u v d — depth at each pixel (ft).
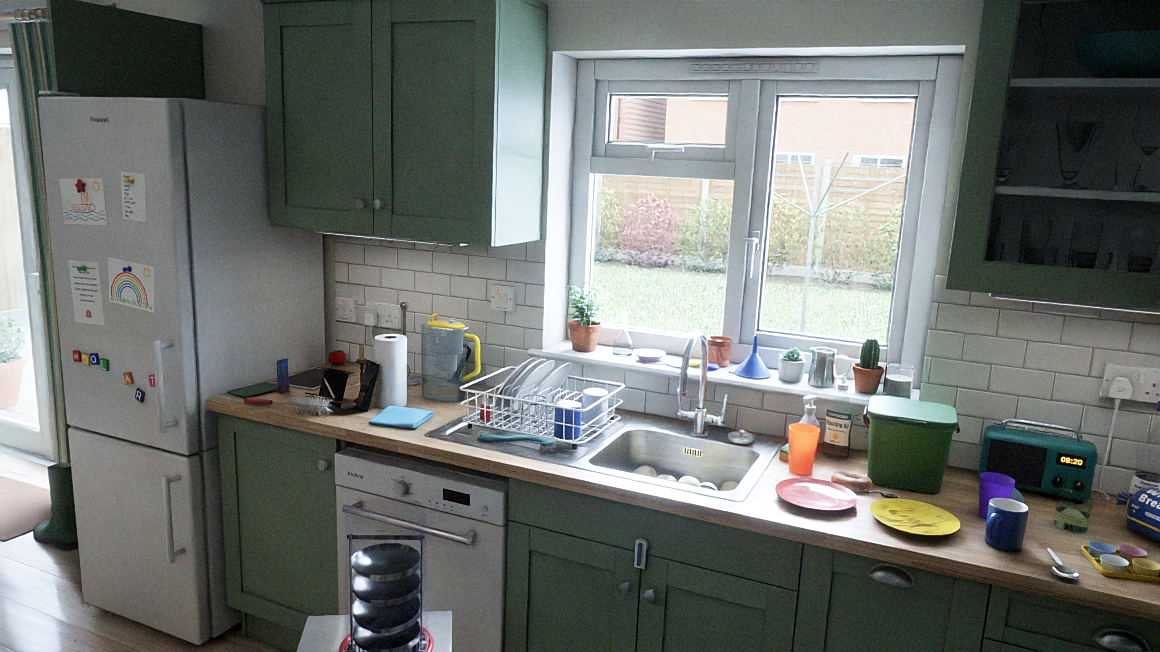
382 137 8.391
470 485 7.544
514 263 9.185
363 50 8.310
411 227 8.431
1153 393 6.775
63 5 8.918
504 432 8.086
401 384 8.632
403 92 8.225
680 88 8.758
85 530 9.678
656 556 6.937
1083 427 7.103
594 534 7.142
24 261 13.896
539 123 8.649
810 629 6.461
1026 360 7.201
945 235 7.320
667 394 8.686
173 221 8.212
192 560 8.964
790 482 6.949
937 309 7.439
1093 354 6.984
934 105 7.709
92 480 9.460
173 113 8.047
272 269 9.469
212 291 8.736
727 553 6.648
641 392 8.803
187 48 10.376
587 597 7.313
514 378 8.559
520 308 9.251
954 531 6.094
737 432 8.170
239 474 8.921
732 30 7.789
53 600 10.198
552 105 8.725
